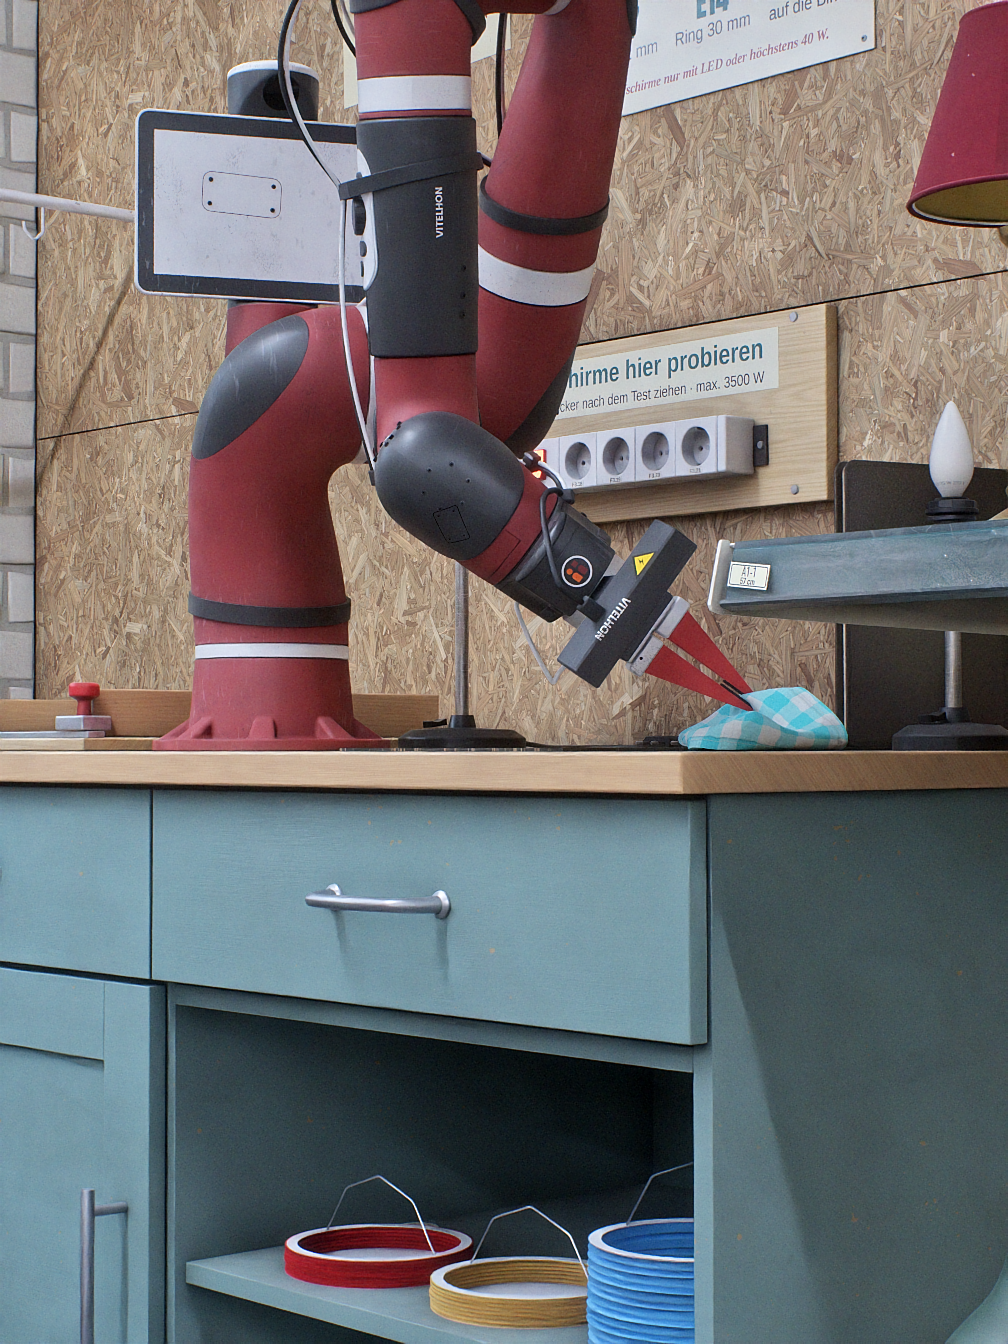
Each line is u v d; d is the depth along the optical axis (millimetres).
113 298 3333
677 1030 1658
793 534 2425
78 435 3389
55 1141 2242
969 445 1951
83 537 3374
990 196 1703
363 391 2076
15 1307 2286
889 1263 1780
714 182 2514
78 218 3402
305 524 2139
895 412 2334
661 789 1647
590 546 1789
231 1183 2163
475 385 1951
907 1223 1795
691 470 2443
